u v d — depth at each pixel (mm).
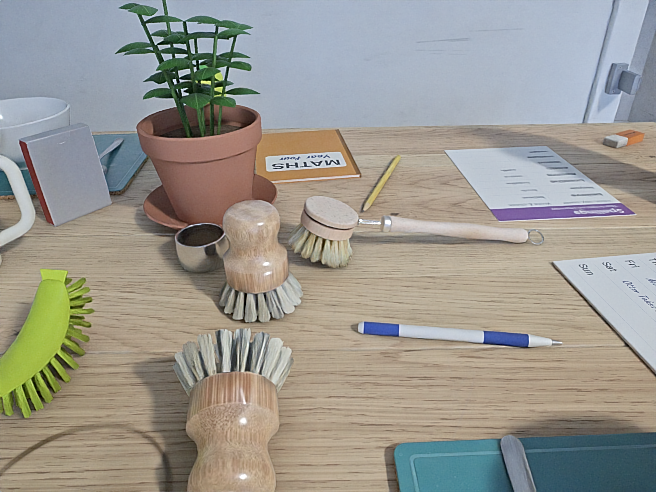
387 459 273
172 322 377
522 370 328
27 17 1115
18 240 490
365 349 350
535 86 1195
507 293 401
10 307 397
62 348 339
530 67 1172
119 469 271
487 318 375
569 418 294
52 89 1199
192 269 432
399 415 298
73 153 504
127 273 436
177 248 430
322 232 410
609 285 403
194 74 453
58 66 1171
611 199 544
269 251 362
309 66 1171
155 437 288
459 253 455
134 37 1137
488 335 347
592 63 1167
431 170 625
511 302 391
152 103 1217
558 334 358
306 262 446
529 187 574
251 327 371
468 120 1240
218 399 247
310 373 329
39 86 1195
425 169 628
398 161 647
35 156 475
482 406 303
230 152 448
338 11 1108
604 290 398
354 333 363
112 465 273
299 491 258
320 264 443
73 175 511
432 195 562
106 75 1182
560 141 709
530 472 256
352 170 617
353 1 1097
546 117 1236
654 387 314
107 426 295
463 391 314
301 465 271
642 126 760
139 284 421
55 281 319
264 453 241
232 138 443
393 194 566
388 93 1204
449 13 1110
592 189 566
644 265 427
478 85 1194
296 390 317
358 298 399
